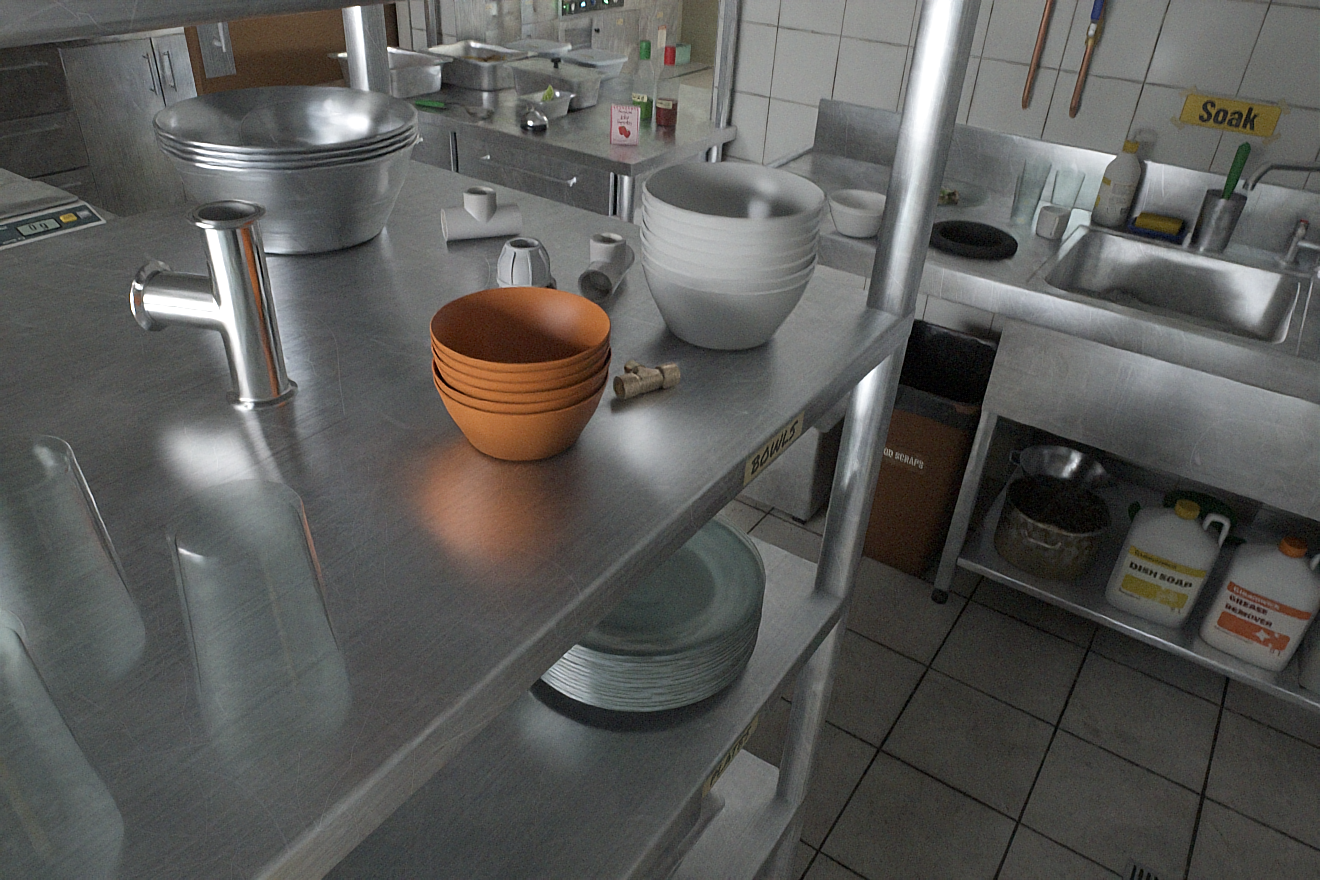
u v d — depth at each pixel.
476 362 0.579
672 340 0.808
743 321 0.760
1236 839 1.879
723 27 2.741
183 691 0.458
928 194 0.813
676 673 0.867
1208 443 1.880
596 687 0.876
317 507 0.586
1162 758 2.042
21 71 3.521
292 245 0.909
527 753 0.860
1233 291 2.187
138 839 0.391
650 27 6.705
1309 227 2.175
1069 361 1.970
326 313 0.820
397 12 3.530
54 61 3.601
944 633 2.339
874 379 0.917
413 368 0.743
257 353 0.662
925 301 2.817
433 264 0.924
